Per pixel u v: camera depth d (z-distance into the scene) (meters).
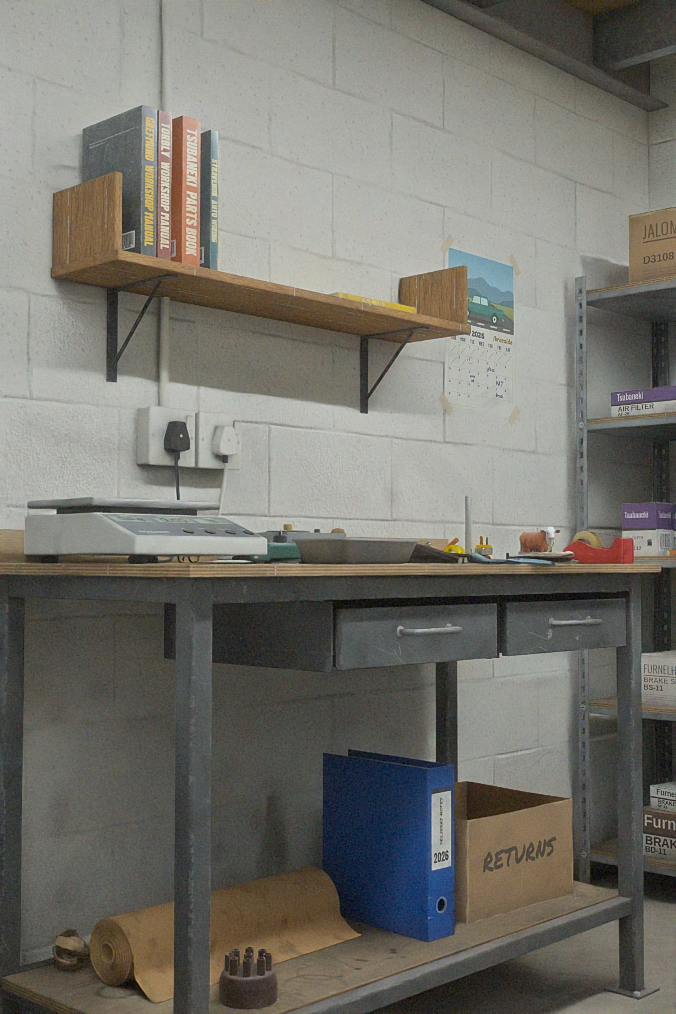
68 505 2.098
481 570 2.280
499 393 3.365
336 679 2.893
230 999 2.012
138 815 2.486
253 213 2.754
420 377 3.141
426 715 3.117
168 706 2.547
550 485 3.528
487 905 2.517
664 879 3.631
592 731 3.644
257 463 2.739
